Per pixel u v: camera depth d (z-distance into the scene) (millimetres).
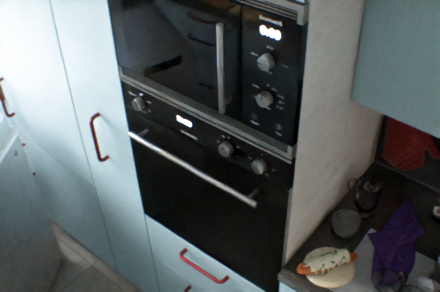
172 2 1172
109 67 1493
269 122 1175
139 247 2090
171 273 2021
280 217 1353
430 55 1118
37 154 2308
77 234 2549
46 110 1968
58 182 2316
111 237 2242
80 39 1516
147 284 2274
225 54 1153
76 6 1435
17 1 1657
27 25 1699
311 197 1423
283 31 1004
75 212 2383
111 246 2307
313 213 1501
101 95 1613
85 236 2480
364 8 1166
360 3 1144
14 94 2112
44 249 2363
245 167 1326
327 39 1077
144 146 1618
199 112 1327
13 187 2037
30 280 2244
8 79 2070
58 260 2535
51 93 1854
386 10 1131
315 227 1580
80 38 1513
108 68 1500
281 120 1146
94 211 2206
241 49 1116
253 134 1236
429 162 1667
